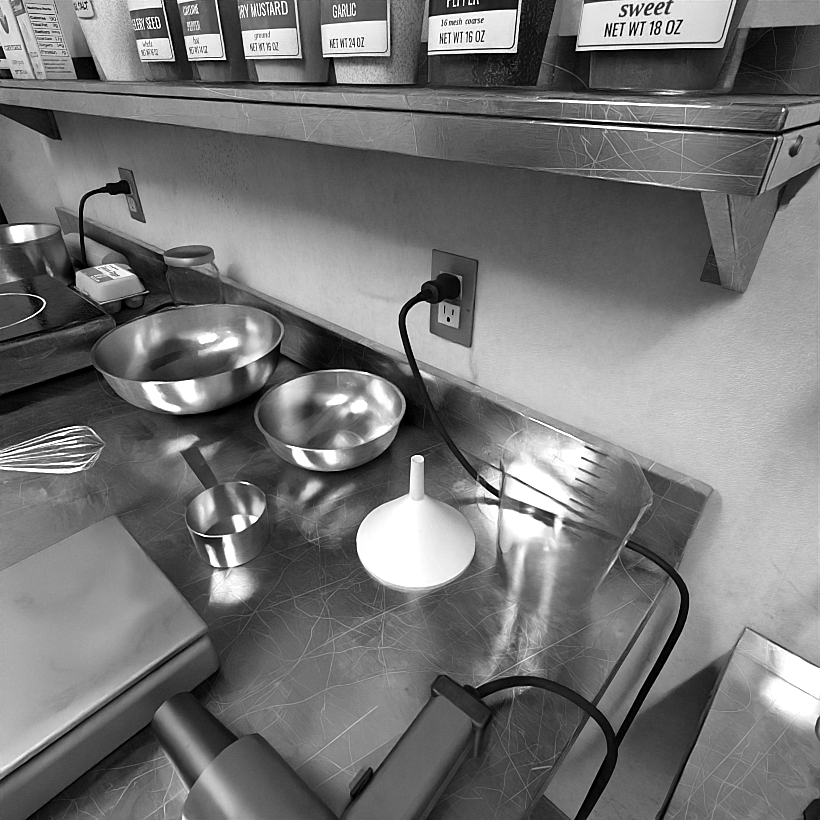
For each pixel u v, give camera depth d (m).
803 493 0.467
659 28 0.295
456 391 0.678
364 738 0.406
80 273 1.136
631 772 0.799
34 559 0.476
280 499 0.634
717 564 0.554
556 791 0.978
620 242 0.488
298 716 0.420
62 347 0.843
